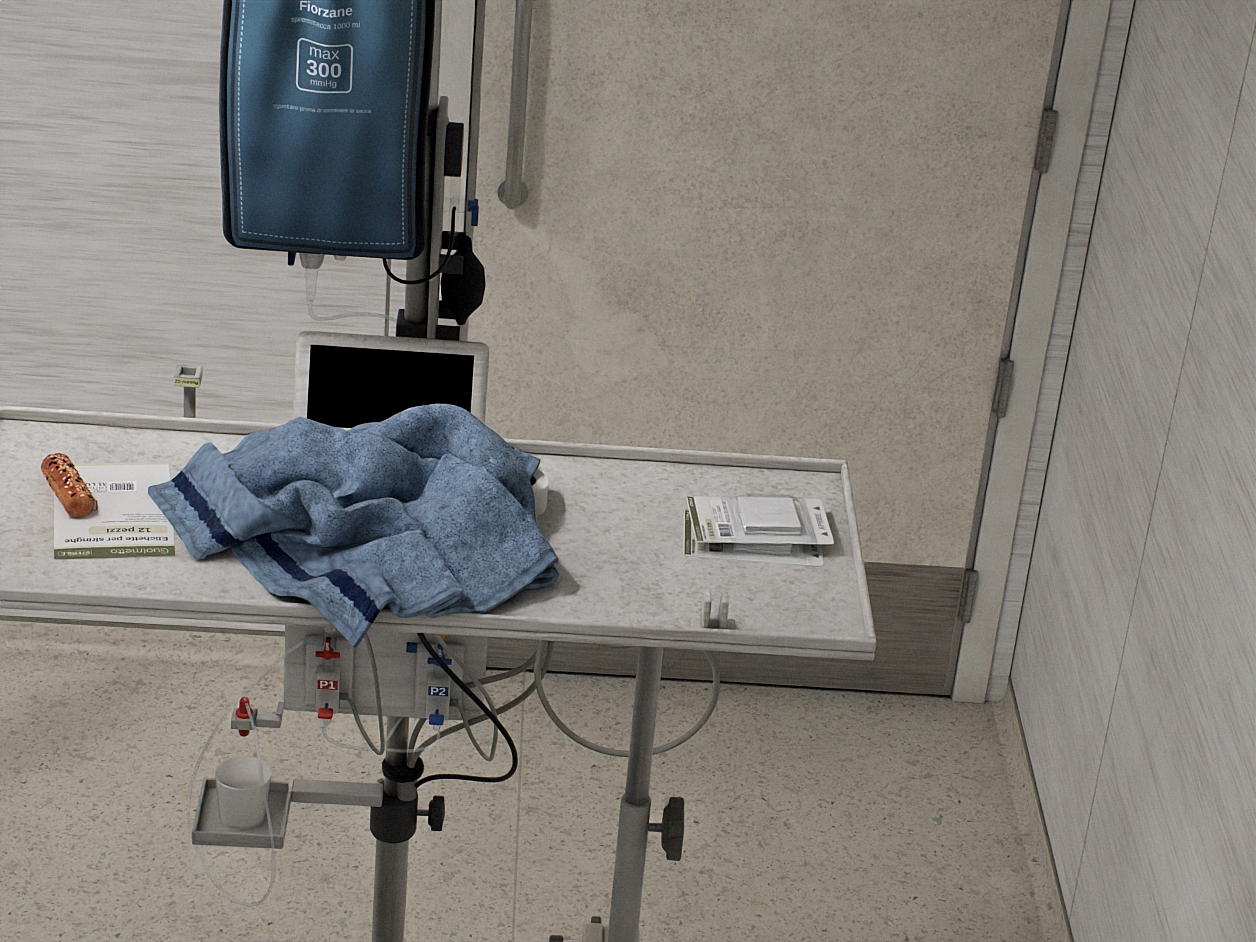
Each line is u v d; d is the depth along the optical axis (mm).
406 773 3063
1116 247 4077
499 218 4237
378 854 3137
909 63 4114
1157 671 3667
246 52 2520
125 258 4266
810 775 4477
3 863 4126
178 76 4114
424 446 2285
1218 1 3586
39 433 2346
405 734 3056
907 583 4582
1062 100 4137
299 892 4117
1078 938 4046
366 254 2641
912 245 4266
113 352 4349
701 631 2138
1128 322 3966
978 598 4588
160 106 4138
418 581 2138
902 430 4434
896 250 4270
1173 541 3624
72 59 4100
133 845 4185
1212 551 3427
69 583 2147
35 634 4615
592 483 2346
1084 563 4153
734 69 4116
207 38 4084
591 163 4191
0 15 4065
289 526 2189
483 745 4477
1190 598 3519
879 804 4423
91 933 4003
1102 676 3987
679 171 4199
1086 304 4259
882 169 4200
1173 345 3693
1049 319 4324
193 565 2183
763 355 4362
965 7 4070
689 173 4201
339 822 4271
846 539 2298
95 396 4389
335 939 4030
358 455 2246
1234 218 3429
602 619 2161
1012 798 4467
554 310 4318
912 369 4377
